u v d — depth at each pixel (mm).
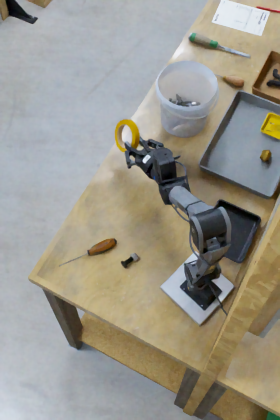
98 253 1691
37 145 2950
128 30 3427
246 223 1746
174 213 1768
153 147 1734
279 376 1495
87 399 2256
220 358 1292
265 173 1848
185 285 1613
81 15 3498
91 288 1630
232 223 1746
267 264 777
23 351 2361
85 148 2941
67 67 3257
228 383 1485
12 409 2233
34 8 3533
